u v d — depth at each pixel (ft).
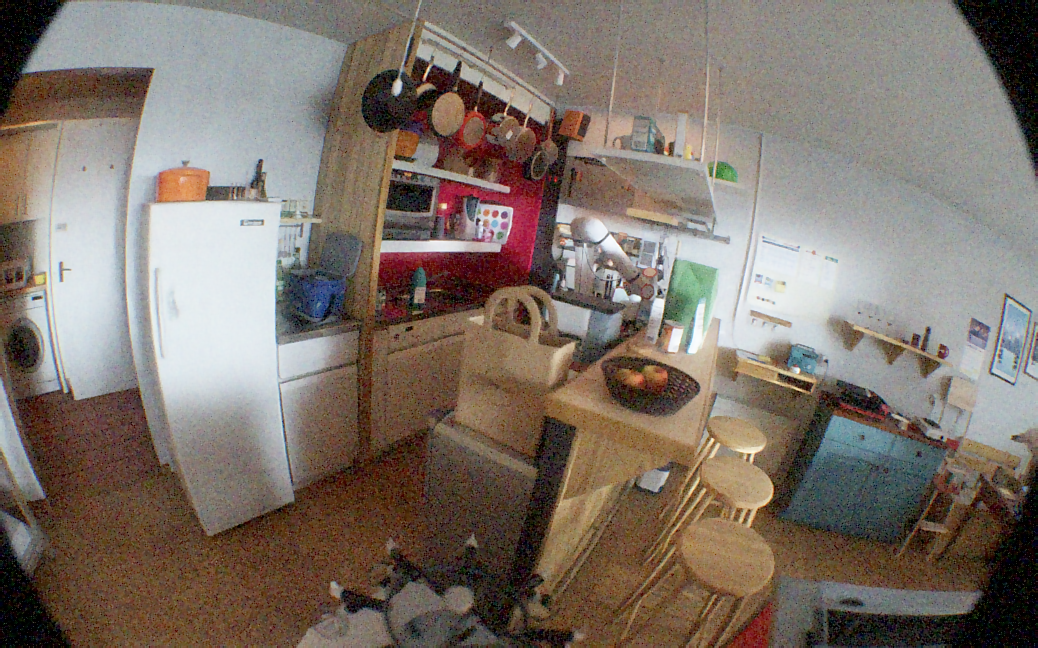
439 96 5.253
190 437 3.495
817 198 6.080
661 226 8.156
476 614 1.625
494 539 3.409
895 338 5.083
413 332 7.055
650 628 3.889
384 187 5.444
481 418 3.394
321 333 5.276
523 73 7.002
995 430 2.933
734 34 3.388
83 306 4.708
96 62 1.776
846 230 5.798
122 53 2.126
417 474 6.972
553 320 3.265
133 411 5.580
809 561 4.697
